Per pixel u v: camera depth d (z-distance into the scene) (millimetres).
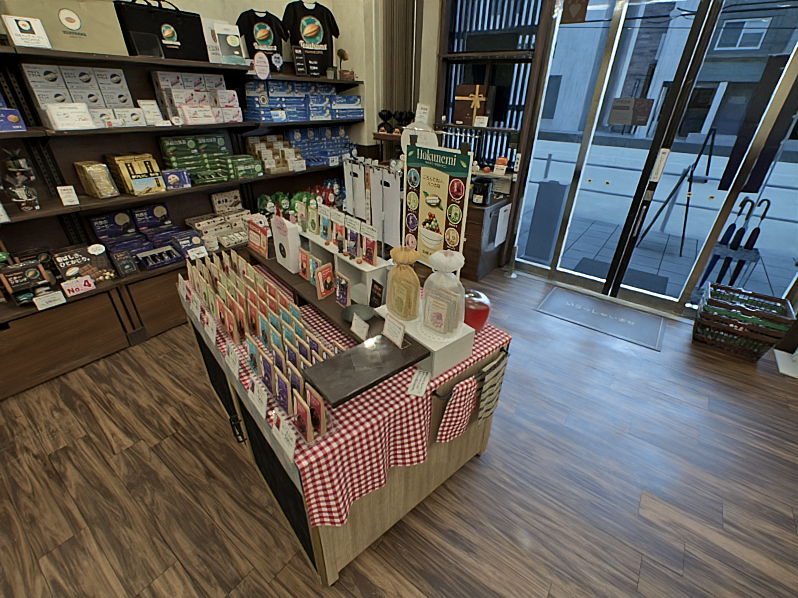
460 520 1470
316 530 1050
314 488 941
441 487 1591
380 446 1045
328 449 929
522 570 1321
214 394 2035
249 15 2589
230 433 1809
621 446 1805
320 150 3338
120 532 1395
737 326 2478
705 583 1301
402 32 3044
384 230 1598
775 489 1626
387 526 1362
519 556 1361
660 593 1271
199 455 1696
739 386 2212
